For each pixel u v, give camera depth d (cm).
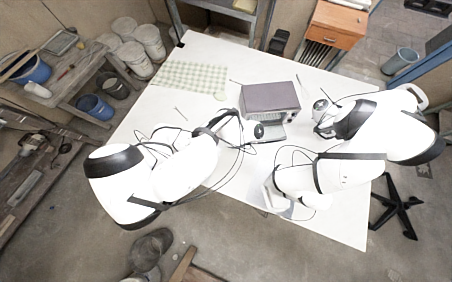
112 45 168.0
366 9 123.1
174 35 192.7
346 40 124.7
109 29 180.9
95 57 132.5
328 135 64.0
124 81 199.3
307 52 179.8
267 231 145.1
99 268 133.0
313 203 52.0
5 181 136.5
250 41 136.3
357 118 32.7
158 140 48.6
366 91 114.4
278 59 123.2
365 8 122.9
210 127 42.0
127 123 101.7
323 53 169.0
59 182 156.0
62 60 130.7
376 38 235.7
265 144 98.8
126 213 28.9
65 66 128.6
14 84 121.6
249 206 152.1
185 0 125.6
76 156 165.2
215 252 138.6
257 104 86.2
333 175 37.1
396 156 32.6
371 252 141.1
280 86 90.6
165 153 45.0
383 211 153.0
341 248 141.7
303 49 173.0
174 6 135.3
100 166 24.9
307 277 133.8
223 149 97.1
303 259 138.2
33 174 137.5
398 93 35.3
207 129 40.6
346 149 35.4
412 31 242.7
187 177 31.0
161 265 134.6
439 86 167.4
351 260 138.7
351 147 34.7
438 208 155.0
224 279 132.2
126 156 27.3
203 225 145.6
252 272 134.2
